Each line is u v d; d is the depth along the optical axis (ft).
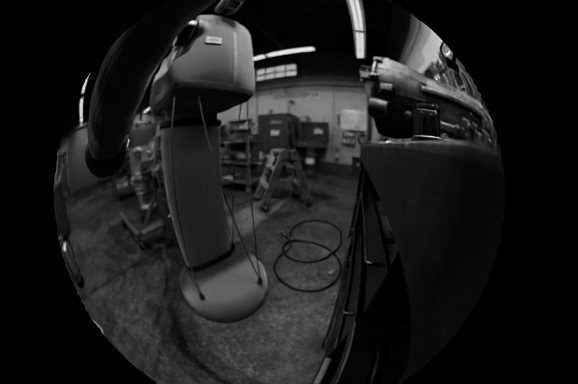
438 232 0.244
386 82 1.503
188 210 2.426
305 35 9.495
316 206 7.613
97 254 2.648
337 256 4.089
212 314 2.096
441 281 0.169
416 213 0.399
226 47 1.409
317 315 2.451
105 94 0.208
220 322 2.207
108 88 0.199
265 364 1.477
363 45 6.558
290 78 14.776
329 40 9.880
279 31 9.026
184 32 1.011
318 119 15.128
